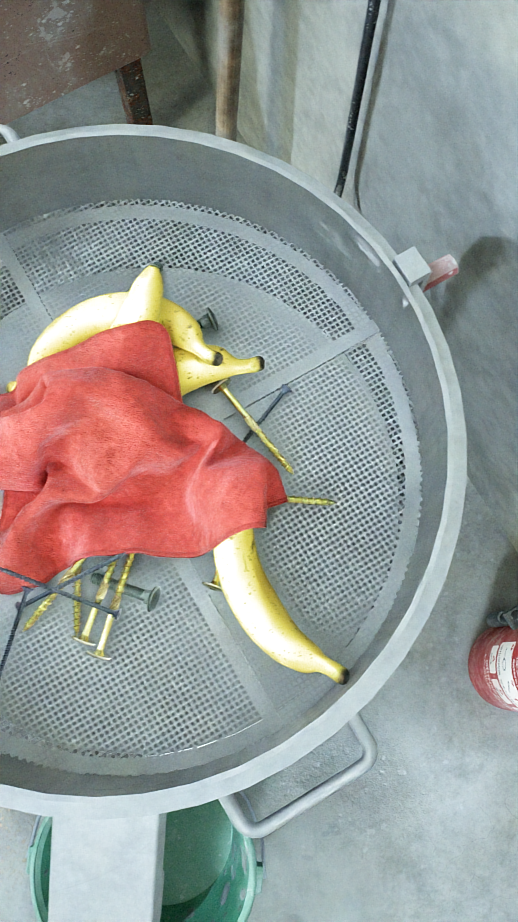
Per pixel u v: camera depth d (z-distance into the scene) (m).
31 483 0.640
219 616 0.657
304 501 0.663
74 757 0.631
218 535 0.620
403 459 0.684
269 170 0.642
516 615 1.112
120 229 0.730
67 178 0.694
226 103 1.165
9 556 0.639
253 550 0.632
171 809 0.542
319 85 1.100
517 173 0.799
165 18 1.557
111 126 0.655
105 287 0.718
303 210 0.666
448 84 0.825
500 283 0.941
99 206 0.735
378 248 0.624
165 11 1.535
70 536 0.653
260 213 0.711
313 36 1.039
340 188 1.145
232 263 0.723
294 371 0.701
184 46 1.543
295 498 0.663
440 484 0.607
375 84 0.961
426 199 0.997
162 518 0.661
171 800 0.543
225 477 0.628
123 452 0.631
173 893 1.220
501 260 0.912
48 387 0.602
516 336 0.972
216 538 0.622
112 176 0.700
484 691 1.239
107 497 0.663
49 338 0.674
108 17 1.161
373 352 0.717
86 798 0.536
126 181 0.709
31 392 0.654
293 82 1.173
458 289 1.045
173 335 0.656
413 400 0.689
